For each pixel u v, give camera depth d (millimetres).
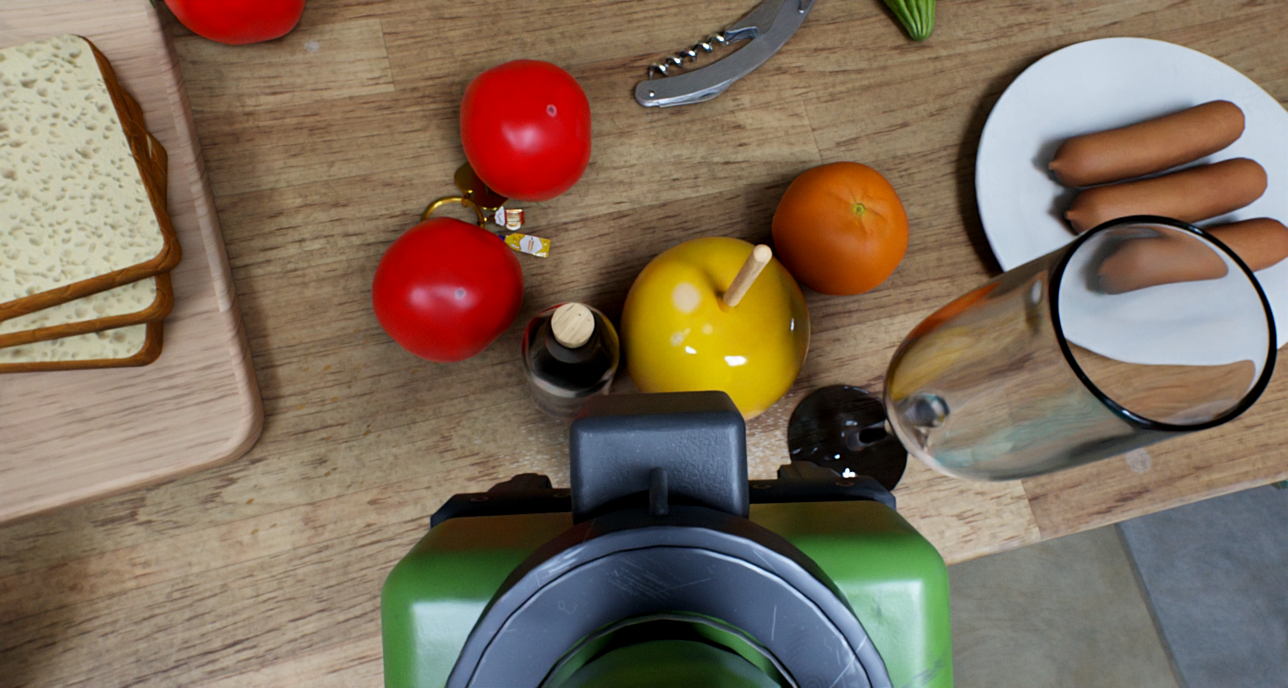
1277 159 458
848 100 454
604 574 124
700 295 334
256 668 351
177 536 361
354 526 369
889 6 464
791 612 124
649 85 435
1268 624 1345
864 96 456
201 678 348
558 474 385
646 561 124
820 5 468
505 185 373
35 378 353
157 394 357
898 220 385
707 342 330
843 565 138
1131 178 438
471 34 439
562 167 372
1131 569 1346
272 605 358
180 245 374
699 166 434
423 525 372
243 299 390
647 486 147
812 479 187
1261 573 1366
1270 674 1325
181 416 355
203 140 408
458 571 140
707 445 147
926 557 139
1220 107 438
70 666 345
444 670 138
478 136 363
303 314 391
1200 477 419
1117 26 485
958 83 464
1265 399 434
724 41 445
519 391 393
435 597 138
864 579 137
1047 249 434
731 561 124
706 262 339
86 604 351
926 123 456
